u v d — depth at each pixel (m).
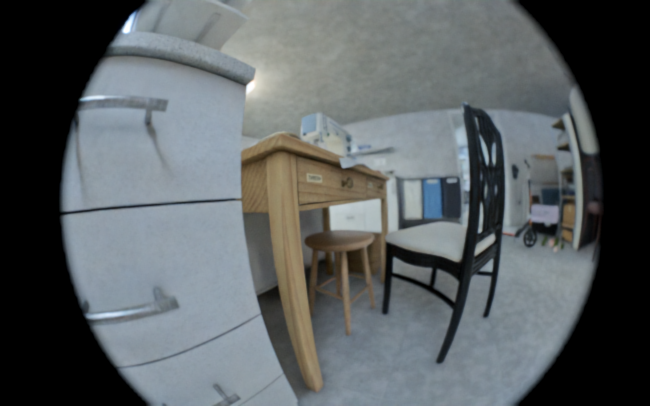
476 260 0.389
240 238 0.205
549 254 0.554
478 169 0.338
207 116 0.157
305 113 2.573
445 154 2.332
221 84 0.165
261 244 0.915
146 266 0.089
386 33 0.933
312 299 0.783
